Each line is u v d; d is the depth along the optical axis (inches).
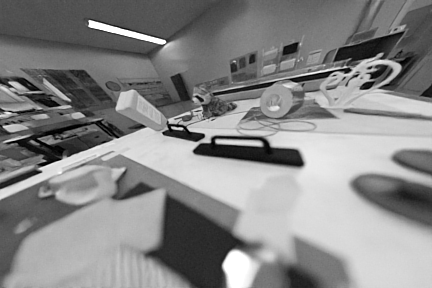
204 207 5.32
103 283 3.21
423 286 2.61
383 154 6.28
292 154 6.73
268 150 7.04
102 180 6.67
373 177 4.79
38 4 48.69
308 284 2.85
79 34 71.37
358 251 3.27
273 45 70.81
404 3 44.83
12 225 6.44
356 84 12.08
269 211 4.66
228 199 5.55
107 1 53.66
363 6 49.10
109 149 16.25
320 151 7.47
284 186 5.58
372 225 3.72
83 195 6.96
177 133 14.94
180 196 6.16
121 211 5.74
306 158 7.12
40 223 6.20
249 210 4.84
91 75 88.87
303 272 3.04
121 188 7.71
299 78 23.08
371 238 3.46
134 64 112.09
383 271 2.89
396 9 46.46
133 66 111.67
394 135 7.48
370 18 47.53
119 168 10.35
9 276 4.26
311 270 3.07
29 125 39.83
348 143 7.67
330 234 3.71
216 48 86.30
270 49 72.69
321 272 3.01
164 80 135.85
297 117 13.48
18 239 5.55
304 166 6.56
